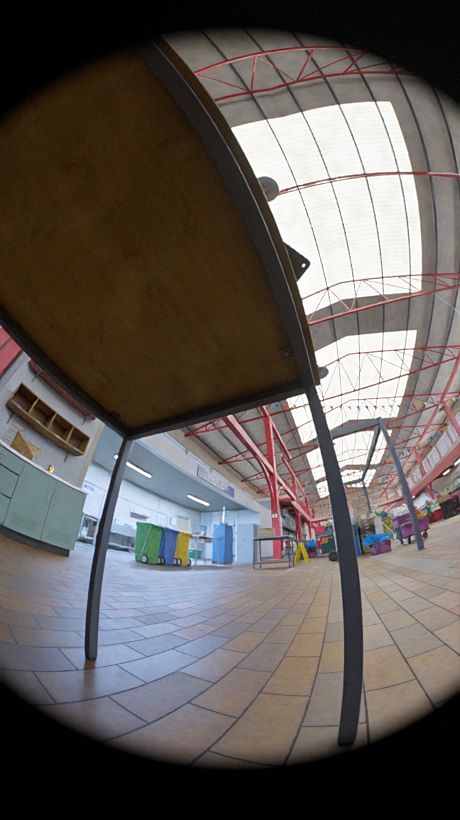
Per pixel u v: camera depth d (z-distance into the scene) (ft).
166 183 0.646
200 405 1.900
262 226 0.768
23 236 0.638
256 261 0.986
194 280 1.068
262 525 28.943
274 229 0.847
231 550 20.238
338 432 10.541
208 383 1.689
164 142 0.471
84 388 1.732
